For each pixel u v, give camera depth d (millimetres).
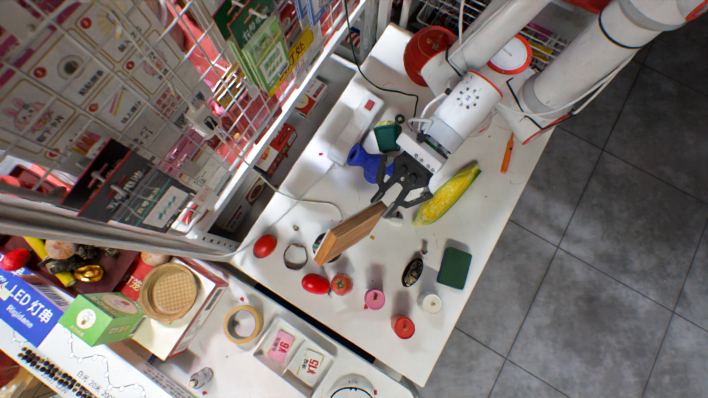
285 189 982
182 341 953
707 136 1928
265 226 957
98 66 390
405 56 980
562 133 1928
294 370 1001
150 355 953
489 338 1682
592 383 1639
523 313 1709
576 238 1795
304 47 730
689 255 1778
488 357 1663
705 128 1939
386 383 996
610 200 1842
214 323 1031
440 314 907
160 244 612
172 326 925
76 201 387
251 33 466
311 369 998
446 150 671
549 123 807
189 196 524
